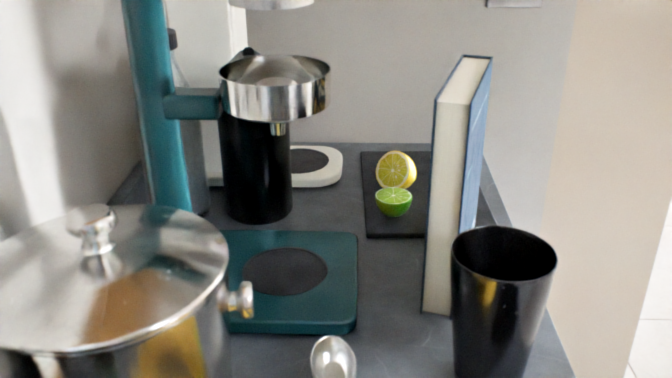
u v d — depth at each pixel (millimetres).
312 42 1054
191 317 401
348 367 572
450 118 558
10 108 567
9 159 566
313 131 1126
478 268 569
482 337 515
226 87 562
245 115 560
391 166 879
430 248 622
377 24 1036
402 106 1098
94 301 389
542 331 632
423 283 640
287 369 587
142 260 424
